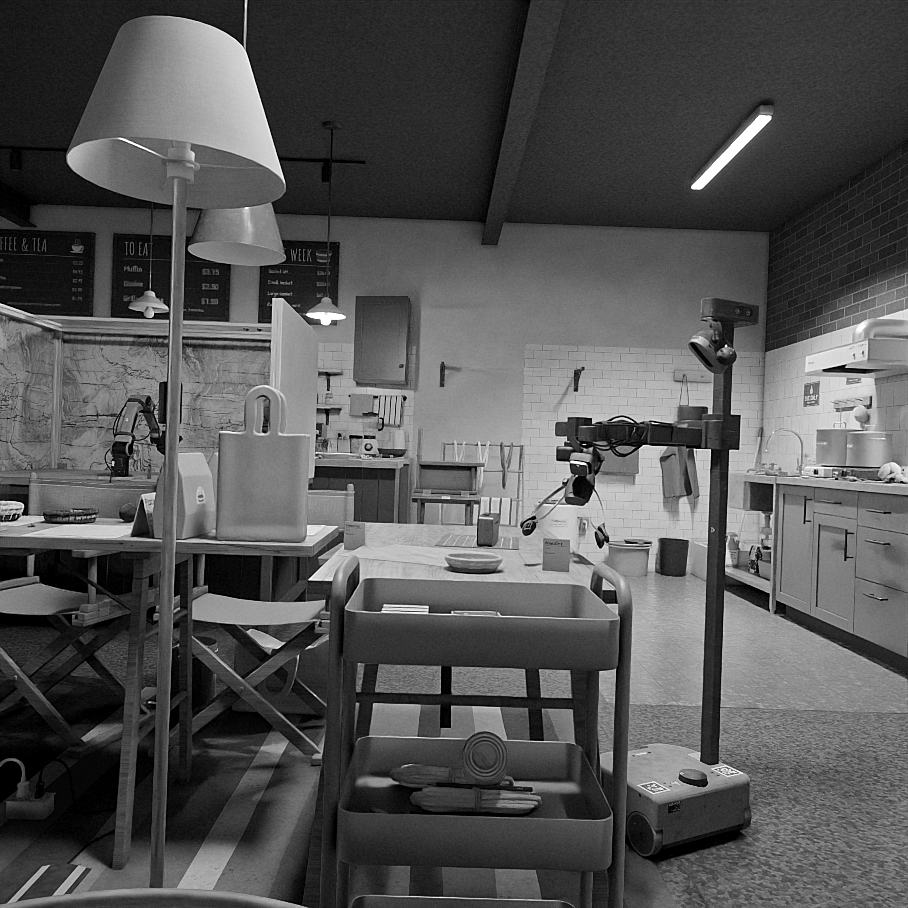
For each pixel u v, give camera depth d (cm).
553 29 344.2
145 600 195.3
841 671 388.0
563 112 473.9
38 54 426.1
